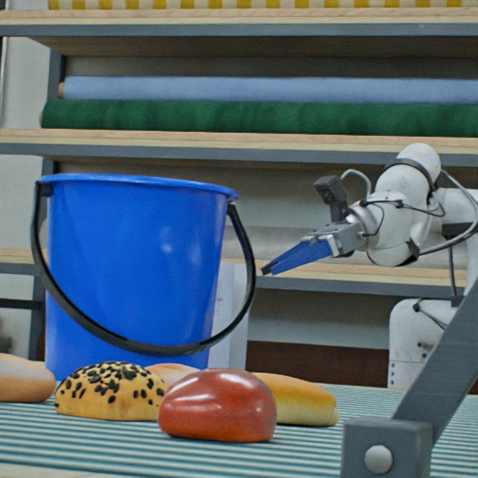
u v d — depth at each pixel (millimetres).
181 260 1813
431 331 2452
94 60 4345
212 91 3830
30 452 915
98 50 4231
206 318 1860
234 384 1089
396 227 2273
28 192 4379
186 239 1817
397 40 3807
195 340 1840
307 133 3675
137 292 1792
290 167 4073
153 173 4258
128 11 3819
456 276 3499
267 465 929
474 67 3989
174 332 1812
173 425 1079
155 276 1798
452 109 3569
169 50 4159
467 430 1390
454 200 2471
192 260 1825
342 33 3634
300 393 1292
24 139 3885
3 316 4373
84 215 1807
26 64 4414
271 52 4090
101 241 1796
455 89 3629
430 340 2463
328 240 2200
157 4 3821
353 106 3653
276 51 4070
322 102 3702
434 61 4024
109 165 4304
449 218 2471
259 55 4148
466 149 3515
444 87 3639
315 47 3975
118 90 3914
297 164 3984
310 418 1294
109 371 1241
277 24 3689
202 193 1830
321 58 4126
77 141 3836
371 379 3721
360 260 3757
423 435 682
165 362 1807
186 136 3742
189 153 3736
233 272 2088
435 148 3538
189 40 3989
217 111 3748
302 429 1265
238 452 1007
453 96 3629
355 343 4032
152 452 967
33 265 3848
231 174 4183
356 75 4090
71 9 3904
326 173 4096
